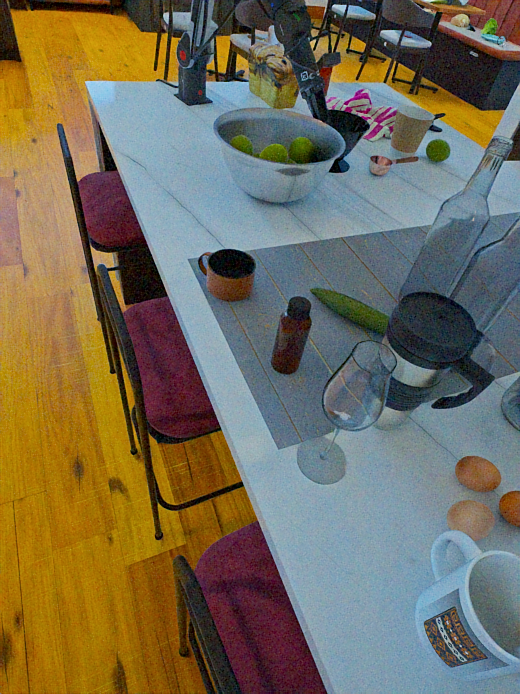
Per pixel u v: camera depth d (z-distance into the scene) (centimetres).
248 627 60.9
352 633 43.3
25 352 166.7
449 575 41.1
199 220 89.5
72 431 147.1
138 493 135.8
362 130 109.8
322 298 74.9
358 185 109.3
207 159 108.3
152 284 188.2
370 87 165.5
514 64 419.0
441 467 57.4
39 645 107.3
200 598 47.2
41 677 103.3
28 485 133.1
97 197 129.4
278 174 86.0
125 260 174.0
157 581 120.1
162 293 194.1
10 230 215.6
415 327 47.6
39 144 278.2
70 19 476.4
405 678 41.4
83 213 115.6
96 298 137.0
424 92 462.0
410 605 45.7
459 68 456.7
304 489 52.9
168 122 120.2
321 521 50.5
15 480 133.6
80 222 116.8
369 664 41.8
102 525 128.1
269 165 84.5
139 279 183.5
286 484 53.0
